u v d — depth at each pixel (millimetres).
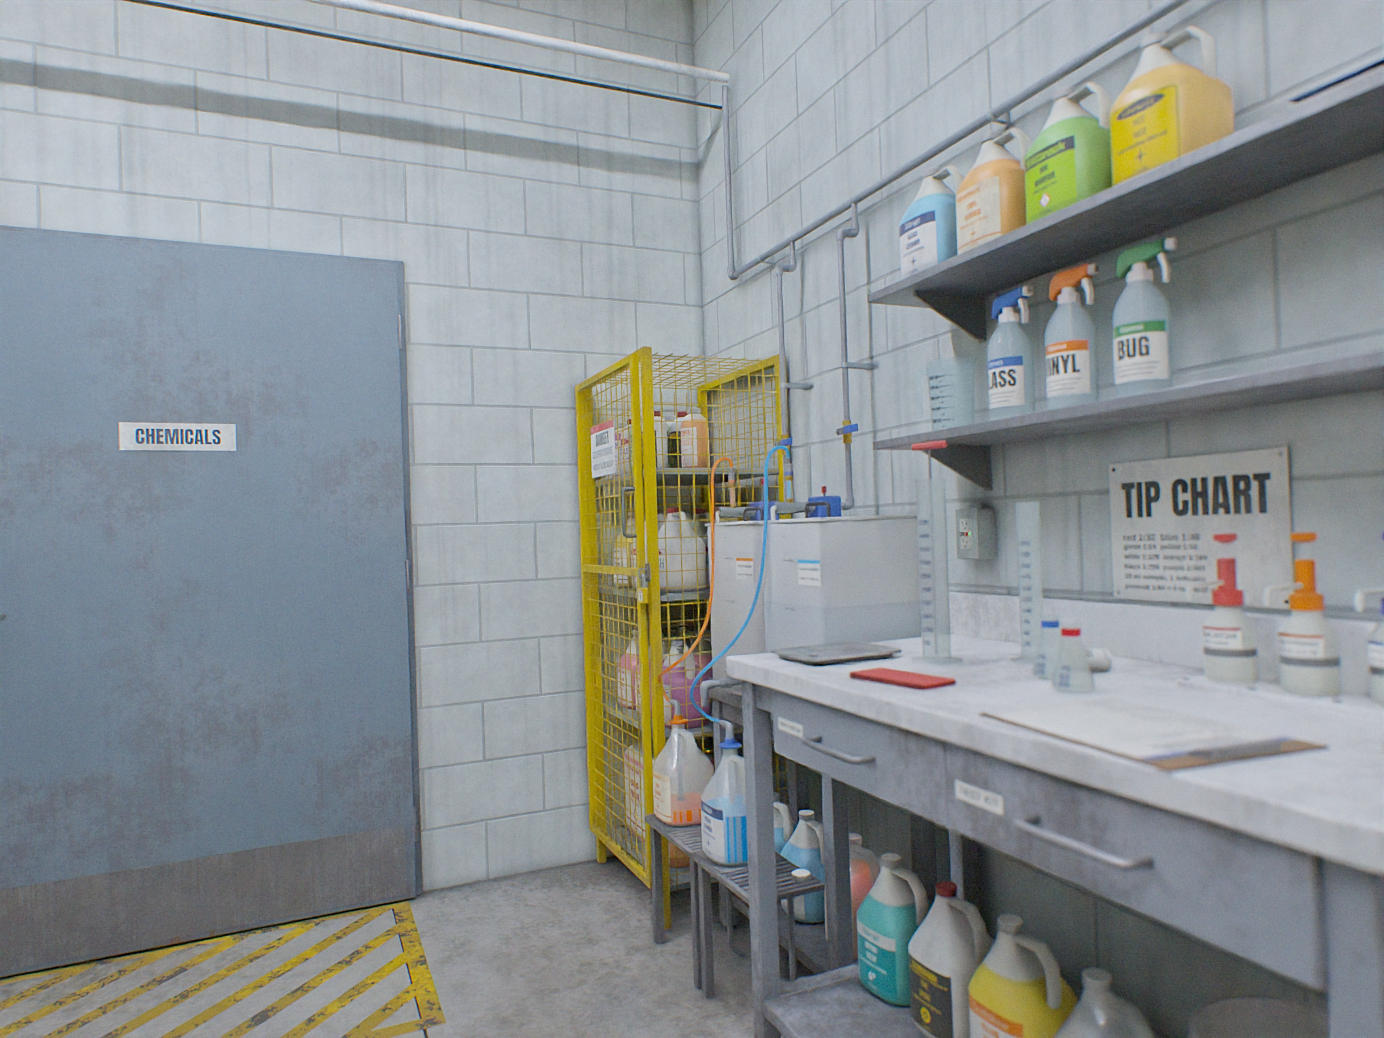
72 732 2489
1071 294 1605
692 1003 2176
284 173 2801
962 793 1219
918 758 1306
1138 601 1660
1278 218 1406
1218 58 1490
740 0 3043
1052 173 1575
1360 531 1310
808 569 2089
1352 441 1316
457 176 3023
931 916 1695
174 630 2596
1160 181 1353
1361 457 1306
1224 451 1498
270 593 2703
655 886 2496
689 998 2200
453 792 2966
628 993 2234
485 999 2228
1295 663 1217
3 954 2411
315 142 2841
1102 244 1655
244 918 2651
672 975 2317
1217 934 883
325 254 2834
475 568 3015
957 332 2093
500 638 3044
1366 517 1302
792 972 2051
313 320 2772
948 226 1884
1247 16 1443
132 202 2630
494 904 2804
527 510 3093
